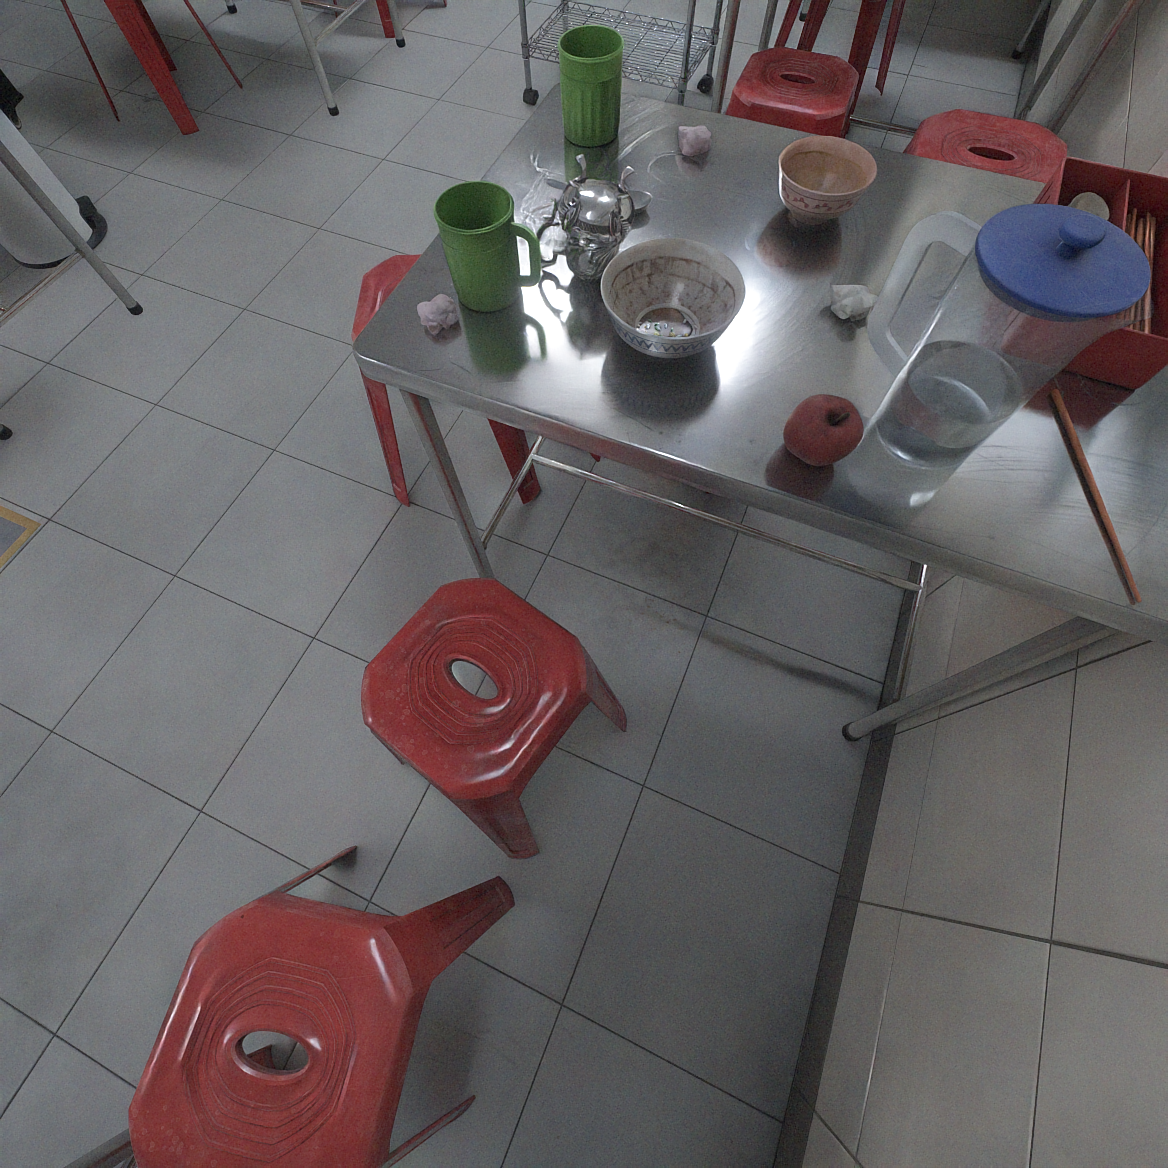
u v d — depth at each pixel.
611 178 0.775
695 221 0.735
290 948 0.676
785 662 1.268
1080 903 0.556
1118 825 0.547
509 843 1.009
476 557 1.154
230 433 1.559
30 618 1.346
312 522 1.437
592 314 0.672
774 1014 1.009
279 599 1.353
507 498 1.209
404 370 0.643
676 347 0.584
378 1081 0.624
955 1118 0.605
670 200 0.753
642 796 1.160
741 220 0.734
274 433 1.554
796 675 1.256
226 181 2.012
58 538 1.433
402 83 2.243
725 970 1.036
